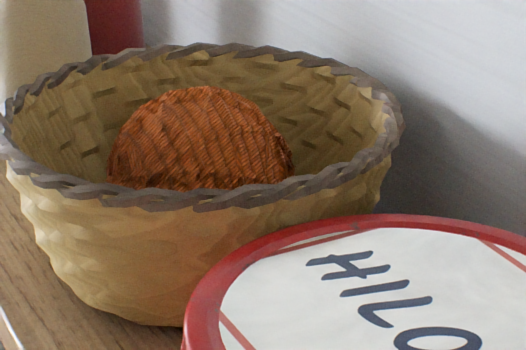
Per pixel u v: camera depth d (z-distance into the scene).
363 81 0.542
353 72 0.552
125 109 0.584
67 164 0.558
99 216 0.445
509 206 0.486
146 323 0.481
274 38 0.658
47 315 0.498
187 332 0.370
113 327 0.489
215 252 0.447
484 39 0.479
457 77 0.502
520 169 0.474
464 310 0.382
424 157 0.539
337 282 0.400
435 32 0.510
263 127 0.503
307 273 0.406
